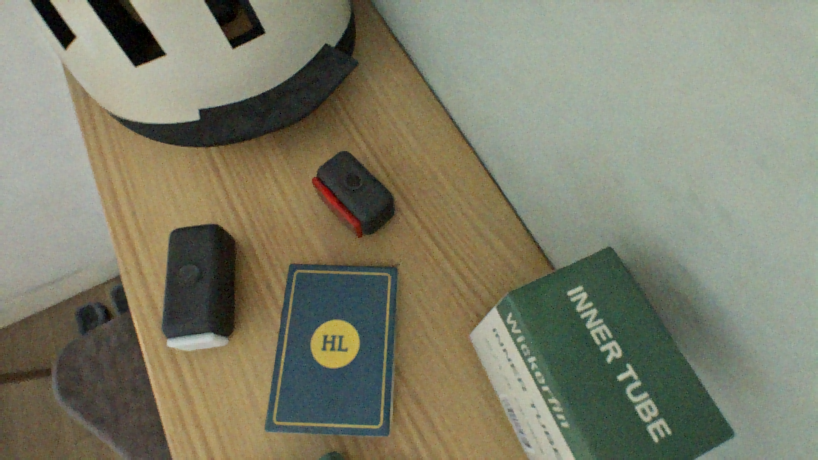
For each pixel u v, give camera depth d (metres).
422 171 0.288
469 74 0.254
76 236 1.218
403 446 0.225
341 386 0.218
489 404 0.233
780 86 0.106
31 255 1.194
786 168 0.114
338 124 0.302
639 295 0.149
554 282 0.151
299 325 0.230
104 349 0.431
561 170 0.211
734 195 0.131
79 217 1.162
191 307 0.217
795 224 0.118
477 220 0.274
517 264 0.263
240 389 0.235
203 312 0.216
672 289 0.176
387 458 0.222
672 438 0.132
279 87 0.271
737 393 0.168
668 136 0.144
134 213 0.275
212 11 0.330
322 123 0.303
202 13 0.231
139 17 0.341
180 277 0.222
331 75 0.274
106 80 0.253
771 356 0.146
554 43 0.174
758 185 0.123
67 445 1.256
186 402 0.232
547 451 0.179
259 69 0.259
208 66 0.246
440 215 0.276
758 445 0.171
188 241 0.231
